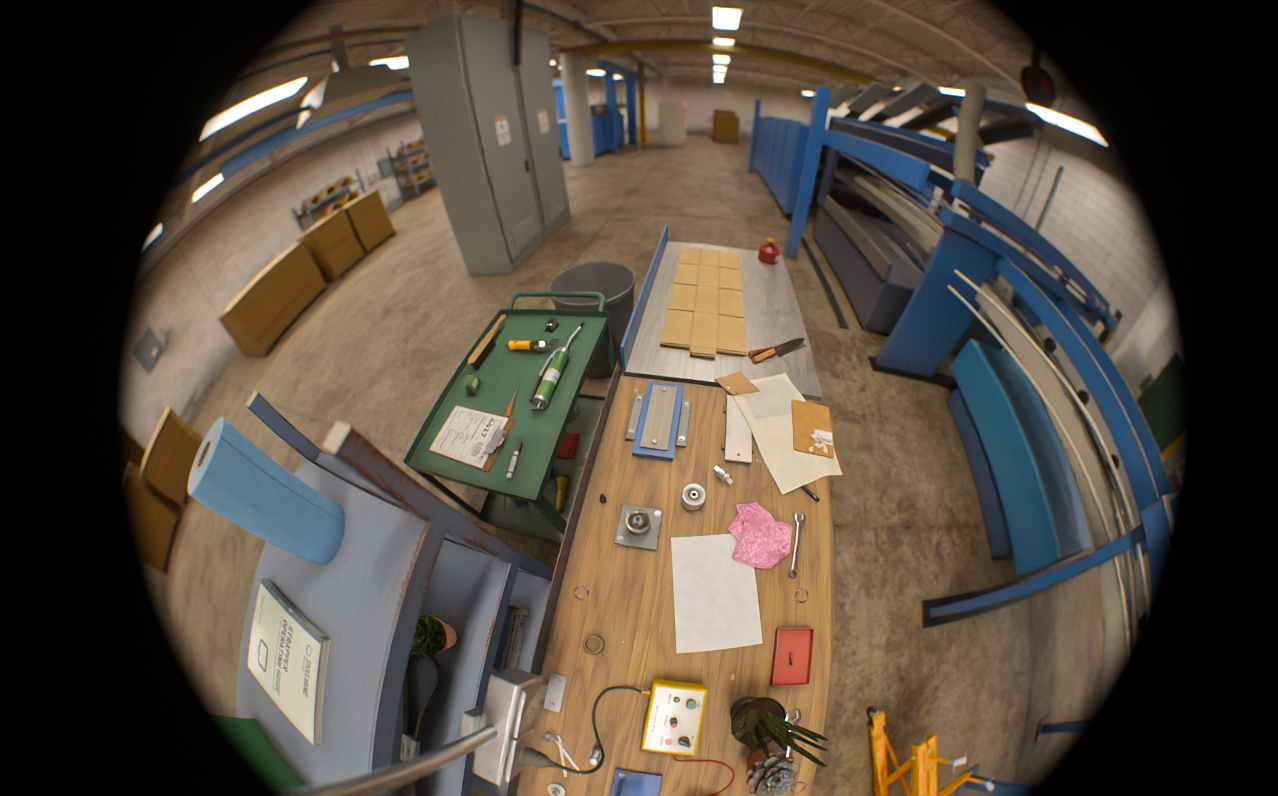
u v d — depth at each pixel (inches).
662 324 51.89
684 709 18.90
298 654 7.63
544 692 20.59
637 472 35.25
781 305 55.80
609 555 29.73
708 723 19.54
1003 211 36.81
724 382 43.40
